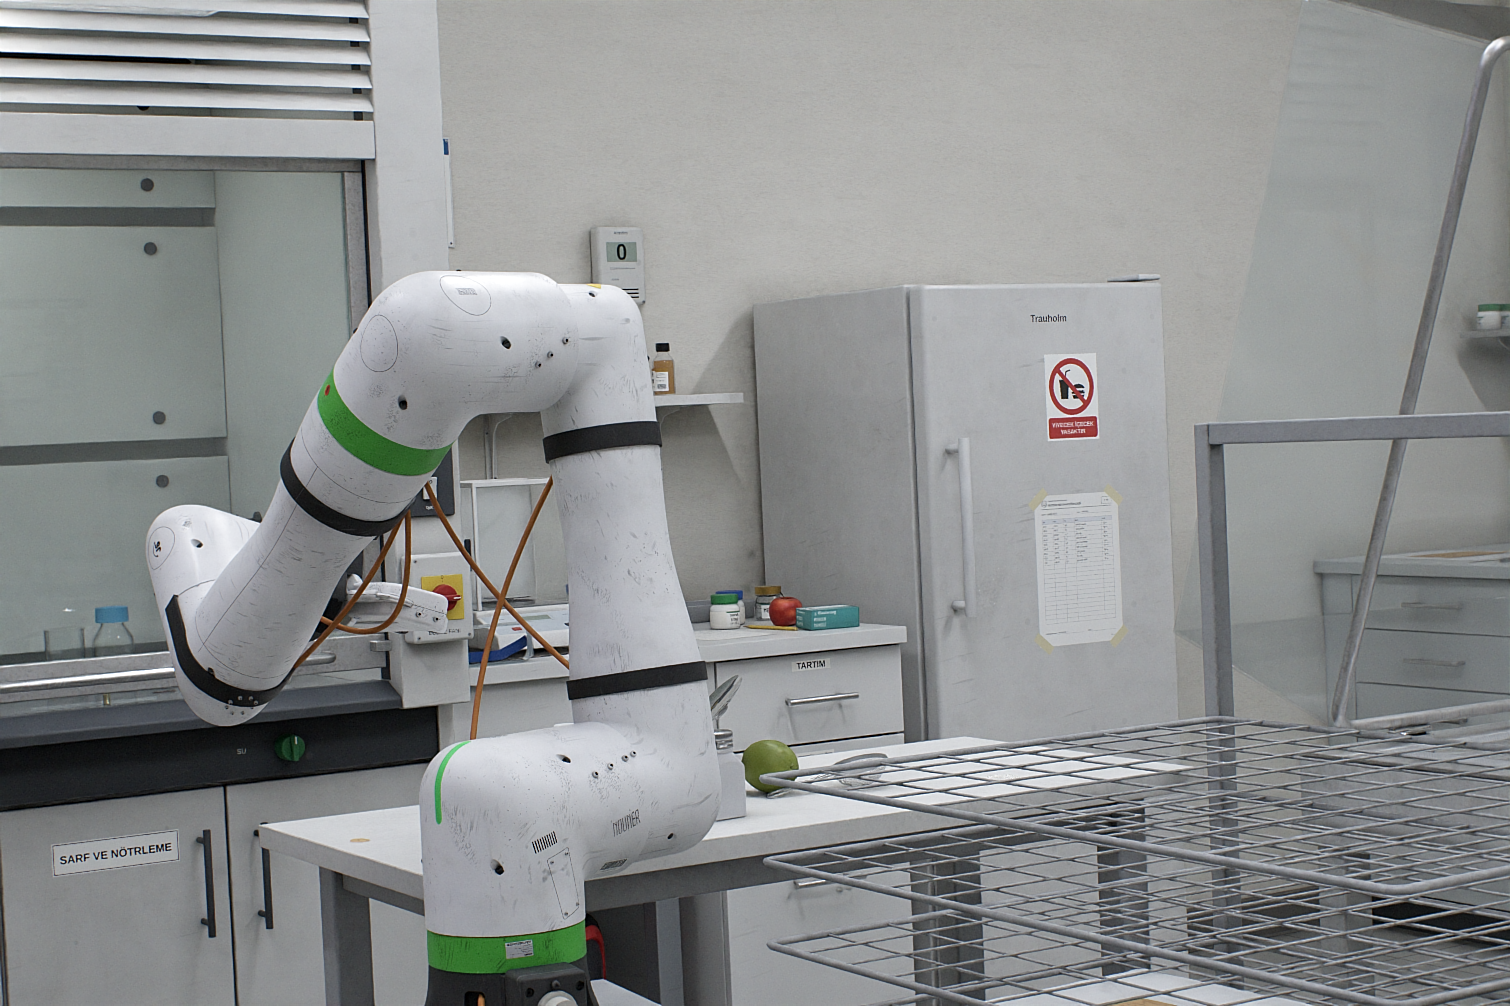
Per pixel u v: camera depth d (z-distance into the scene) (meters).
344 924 2.870
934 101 5.663
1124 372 5.111
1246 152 6.146
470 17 5.071
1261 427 2.840
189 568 2.434
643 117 5.277
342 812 4.109
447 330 2.137
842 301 5.087
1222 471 2.928
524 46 5.133
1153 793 2.986
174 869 3.963
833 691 4.757
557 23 5.172
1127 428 5.115
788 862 2.794
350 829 2.849
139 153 3.836
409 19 4.066
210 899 3.948
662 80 5.300
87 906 3.891
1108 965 2.835
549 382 2.230
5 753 3.809
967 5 5.710
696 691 2.278
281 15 4.305
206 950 3.991
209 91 3.910
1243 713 6.146
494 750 2.129
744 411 5.407
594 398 2.276
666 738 2.250
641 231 5.234
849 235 5.546
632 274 5.223
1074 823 2.762
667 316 5.308
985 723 4.933
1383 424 2.682
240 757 4.001
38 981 3.852
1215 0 6.093
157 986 3.949
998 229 5.757
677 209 5.320
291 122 3.963
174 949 3.963
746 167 5.408
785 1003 4.704
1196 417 6.065
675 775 2.243
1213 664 2.930
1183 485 6.045
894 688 4.829
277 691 2.418
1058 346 5.023
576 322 2.238
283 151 3.956
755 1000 4.670
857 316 5.044
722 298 5.378
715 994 4.689
